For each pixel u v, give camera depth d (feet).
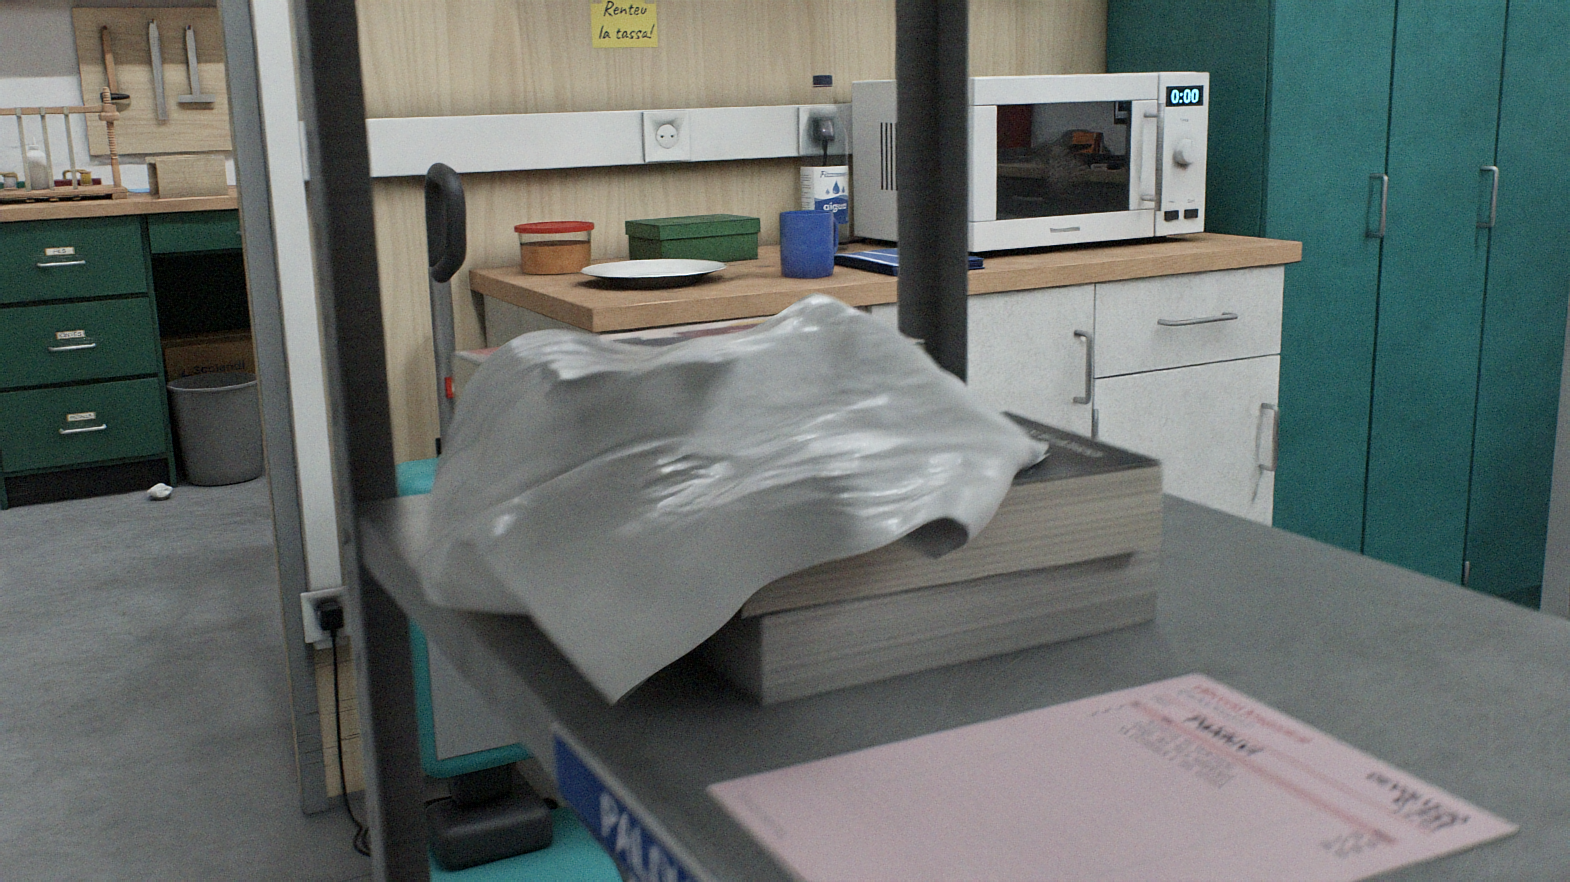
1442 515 10.238
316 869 7.930
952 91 3.331
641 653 1.849
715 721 1.882
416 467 6.994
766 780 1.709
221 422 15.740
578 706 1.939
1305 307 9.296
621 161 8.548
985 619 2.052
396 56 8.003
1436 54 9.404
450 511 2.320
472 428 2.446
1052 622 2.105
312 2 2.745
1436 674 1.968
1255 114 8.973
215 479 15.891
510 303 7.816
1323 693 1.918
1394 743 1.769
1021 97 8.084
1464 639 2.087
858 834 1.580
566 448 2.275
